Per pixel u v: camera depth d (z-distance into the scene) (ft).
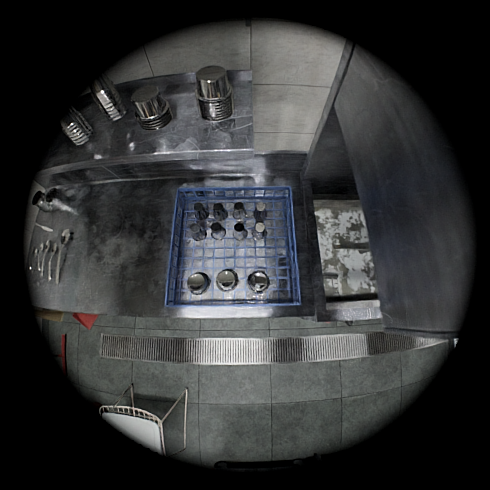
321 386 4.701
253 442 4.278
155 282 2.718
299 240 2.912
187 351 4.954
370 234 1.411
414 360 4.818
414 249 0.987
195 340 5.048
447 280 0.770
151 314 2.586
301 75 1.806
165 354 4.920
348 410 4.491
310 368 4.842
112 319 5.172
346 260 3.325
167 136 1.596
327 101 2.004
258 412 4.520
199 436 4.308
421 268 0.936
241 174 3.235
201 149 1.548
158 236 2.926
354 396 4.599
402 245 1.081
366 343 5.008
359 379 4.730
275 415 4.495
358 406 4.512
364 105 1.356
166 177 3.233
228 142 1.569
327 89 1.938
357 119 1.480
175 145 1.564
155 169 3.045
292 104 2.135
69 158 1.554
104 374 4.709
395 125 1.059
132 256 2.830
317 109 2.187
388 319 1.192
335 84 1.764
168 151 1.545
